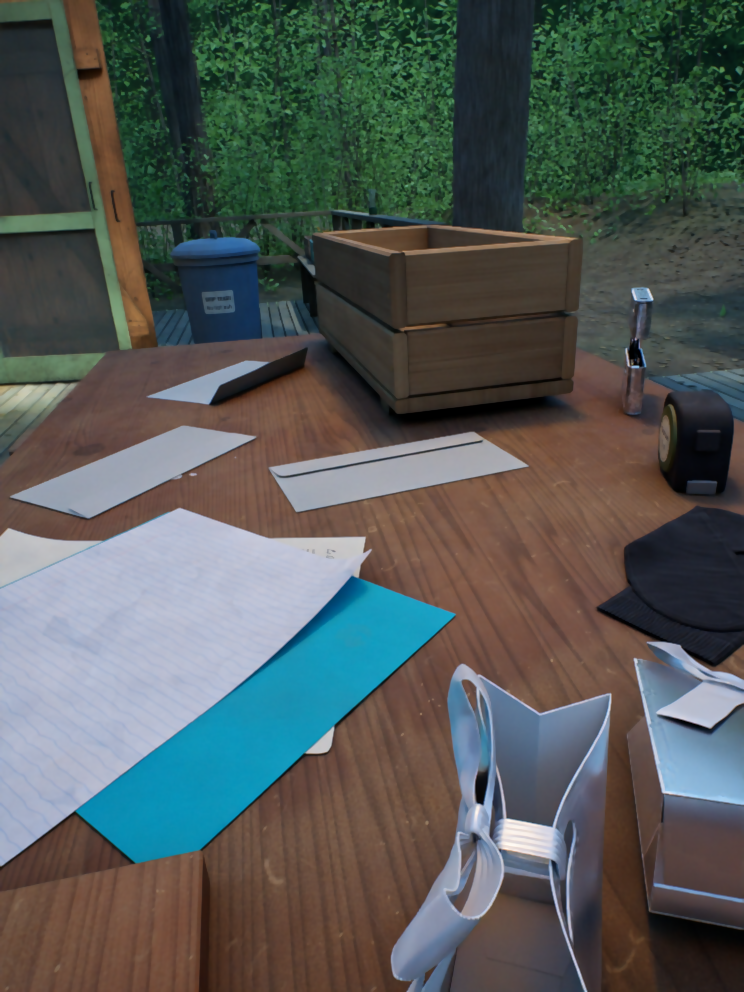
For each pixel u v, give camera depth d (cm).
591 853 18.0
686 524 48.9
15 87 369.0
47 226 395.9
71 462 69.9
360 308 86.8
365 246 77.5
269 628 40.7
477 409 79.3
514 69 285.4
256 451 70.1
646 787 26.9
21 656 39.5
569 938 14.3
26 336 423.6
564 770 21.0
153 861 24.8
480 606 42.2
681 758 23.2
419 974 12.4
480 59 283.9
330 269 99.7
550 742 20.2
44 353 427.9
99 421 82.8
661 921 23.8
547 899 24.3
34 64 364.6
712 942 23.1
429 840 27.2
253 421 79.6
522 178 309.1
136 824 28.5
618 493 56.2
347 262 87.1
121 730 33.4
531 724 20.0
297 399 87.2
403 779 30.1
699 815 21.4
